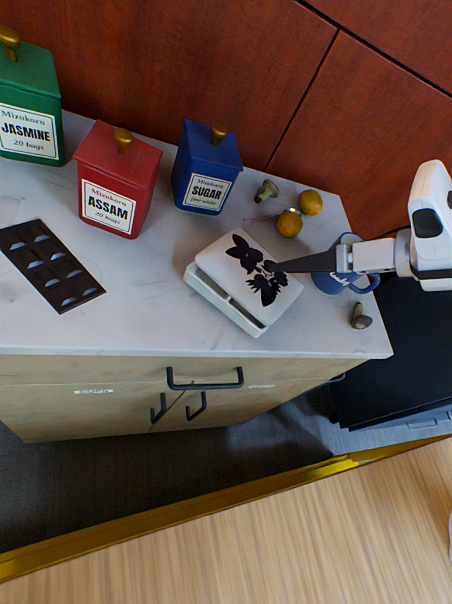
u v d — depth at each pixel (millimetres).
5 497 911
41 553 787
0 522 887
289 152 675
